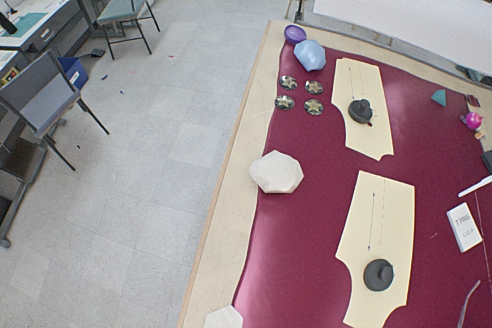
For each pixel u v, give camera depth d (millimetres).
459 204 565
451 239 524
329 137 650
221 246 533
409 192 582
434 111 709
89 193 1525
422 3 644
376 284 468
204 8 2434
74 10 1944
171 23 2314
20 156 1471
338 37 848
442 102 715
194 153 1653
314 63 715
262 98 704
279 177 537
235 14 2367
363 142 644
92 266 1323
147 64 2035
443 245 518
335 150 634
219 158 1639
